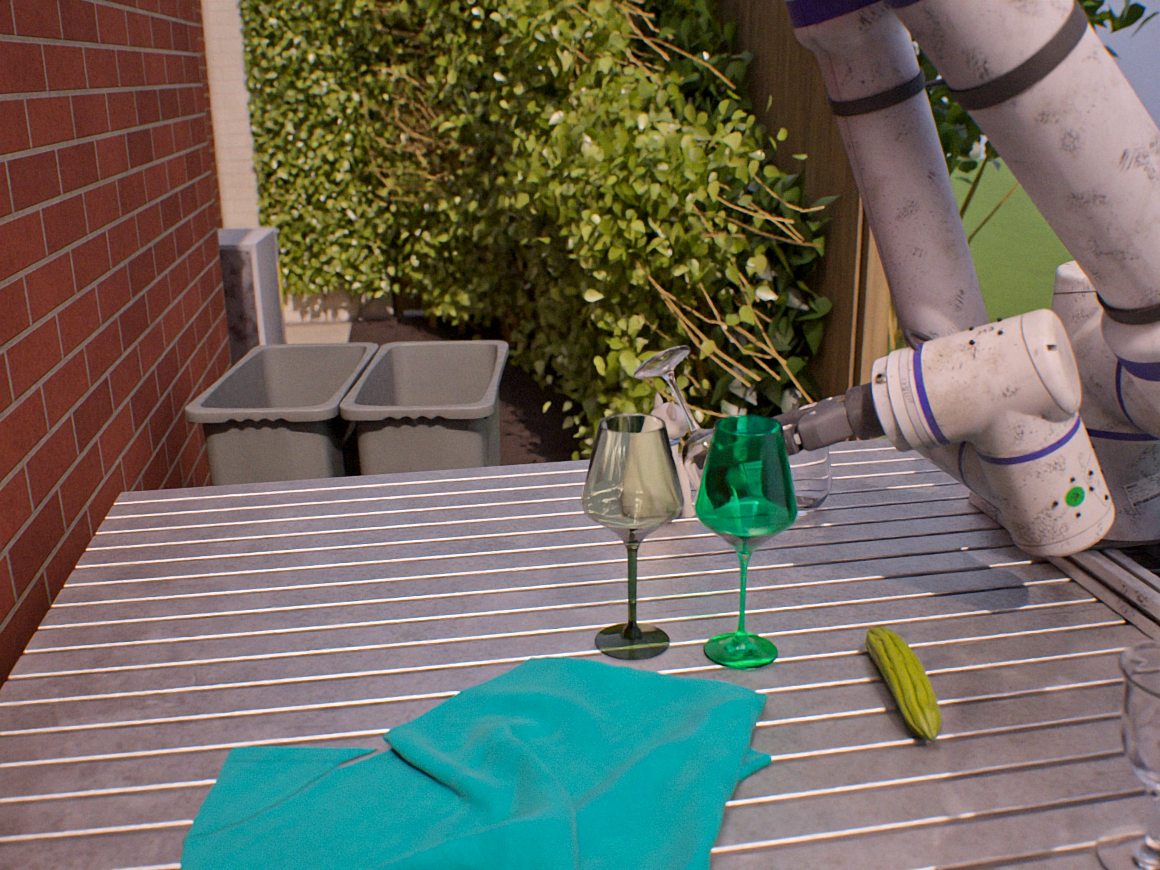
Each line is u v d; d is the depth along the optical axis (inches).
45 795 34.55
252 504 58.22
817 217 140.48
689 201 125.80
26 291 57.27
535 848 30.32
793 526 54.41
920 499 57.48
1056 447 39.15
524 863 30.24
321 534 54.68
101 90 73.97
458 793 34.14
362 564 51.19
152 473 82.60
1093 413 47.38
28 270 57.74
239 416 77.38
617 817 32.98
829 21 38.56
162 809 33.90
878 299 129.46
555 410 192.92
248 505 58.09
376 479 61.55
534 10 151.35
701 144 131.49
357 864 31.35
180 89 101.41
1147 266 37.25
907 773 35.17
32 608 55.23
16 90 57.10
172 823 33.29
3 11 55.55
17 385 55.17
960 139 203.49
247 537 54.13
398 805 33.93
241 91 246.00
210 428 78.73
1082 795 33.80
